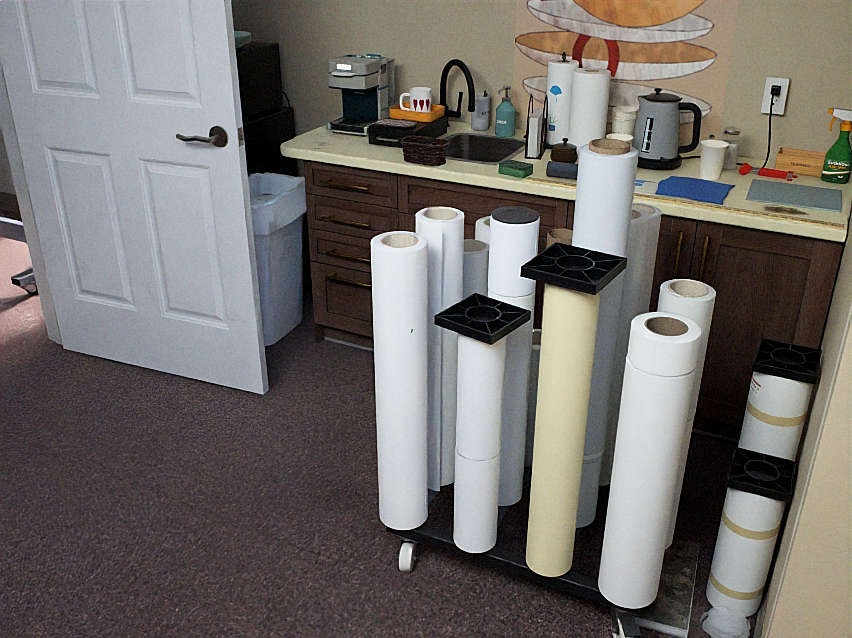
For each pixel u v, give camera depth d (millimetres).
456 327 1769
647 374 1623
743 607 2037
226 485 2519
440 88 3146
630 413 1684
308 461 2628
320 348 3287
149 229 2832
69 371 3122
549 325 1700
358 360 3203
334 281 3139
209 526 2353
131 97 2632
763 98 2706
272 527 2351
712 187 2525
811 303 2368
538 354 2193
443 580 2169
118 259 2943
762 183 2557
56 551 2258
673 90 2856
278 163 3492
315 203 3021
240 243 2707
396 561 2231
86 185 2851
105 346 3156
